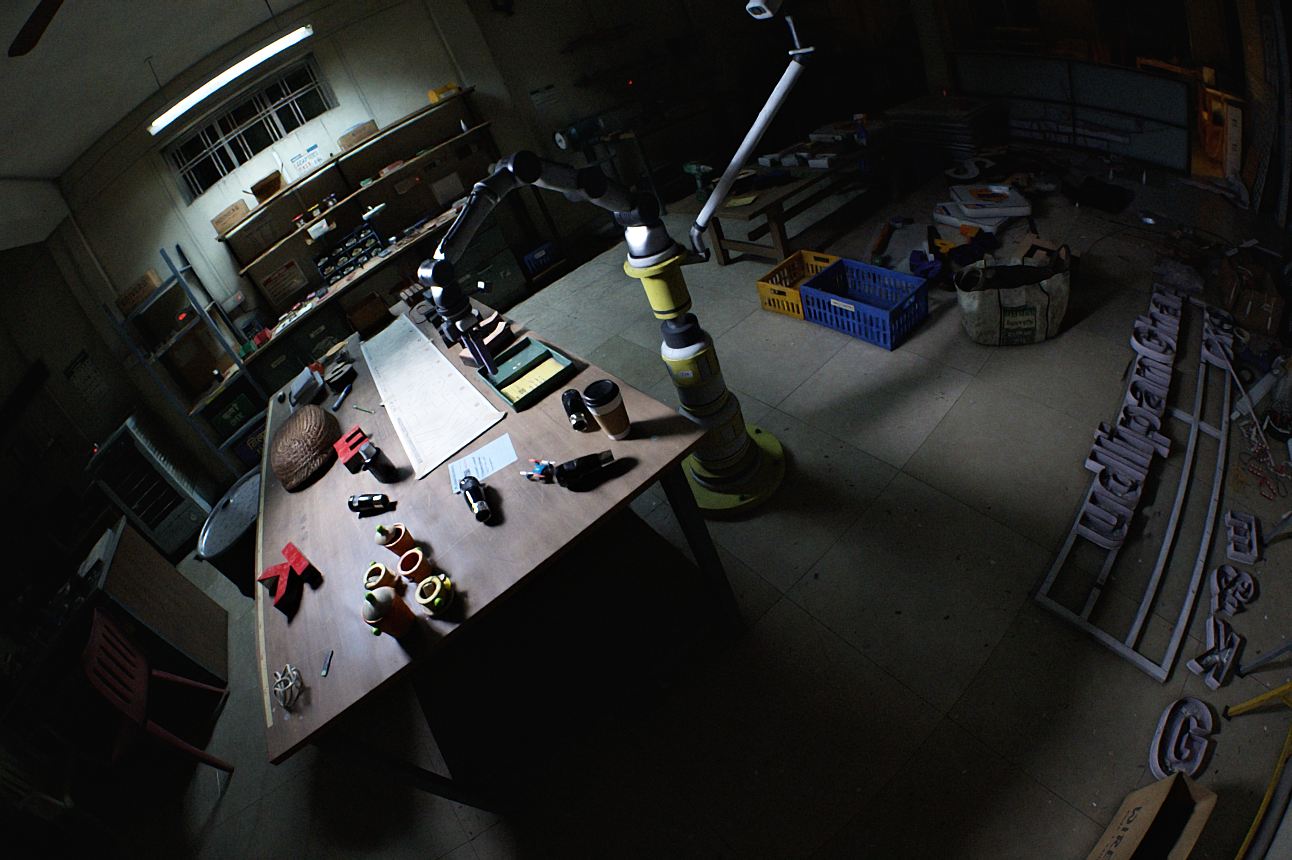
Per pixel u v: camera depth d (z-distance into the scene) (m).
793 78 0.897
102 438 2.706
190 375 3.054
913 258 2.405
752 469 1.758
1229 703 0.530
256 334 3.086
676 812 1.063
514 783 1.242
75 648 1.287
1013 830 0.698
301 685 0.732
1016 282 1.830
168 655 1.630
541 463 0.979
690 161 4.445
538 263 4.059
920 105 3.511
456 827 1.162
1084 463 1.291
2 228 1.152
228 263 2.978
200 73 2.211
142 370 2.750
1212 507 0.896
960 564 1.276
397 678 0.718
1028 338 1.736
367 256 3.500
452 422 1.208
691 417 1.649
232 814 1.280
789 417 1.979
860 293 2.413
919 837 0.799
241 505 1.554
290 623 0.875
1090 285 1.844
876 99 5.084
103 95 1.485
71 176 1.860
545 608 1.443
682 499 1.000
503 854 1.072
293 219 3.155
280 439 1.342
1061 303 1.642
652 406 0.991
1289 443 0.769
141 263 2.531
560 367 1.213
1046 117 3.113
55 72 0.877
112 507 2.507
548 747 1.120
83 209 2.041
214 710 1.748
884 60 4.910
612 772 1.199
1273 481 0.779
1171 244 1.780
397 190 3.496
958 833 0.762
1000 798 0.775
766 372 2.232
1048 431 1.442
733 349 2.445
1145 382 1.294
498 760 1.112
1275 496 0.747
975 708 0.971
